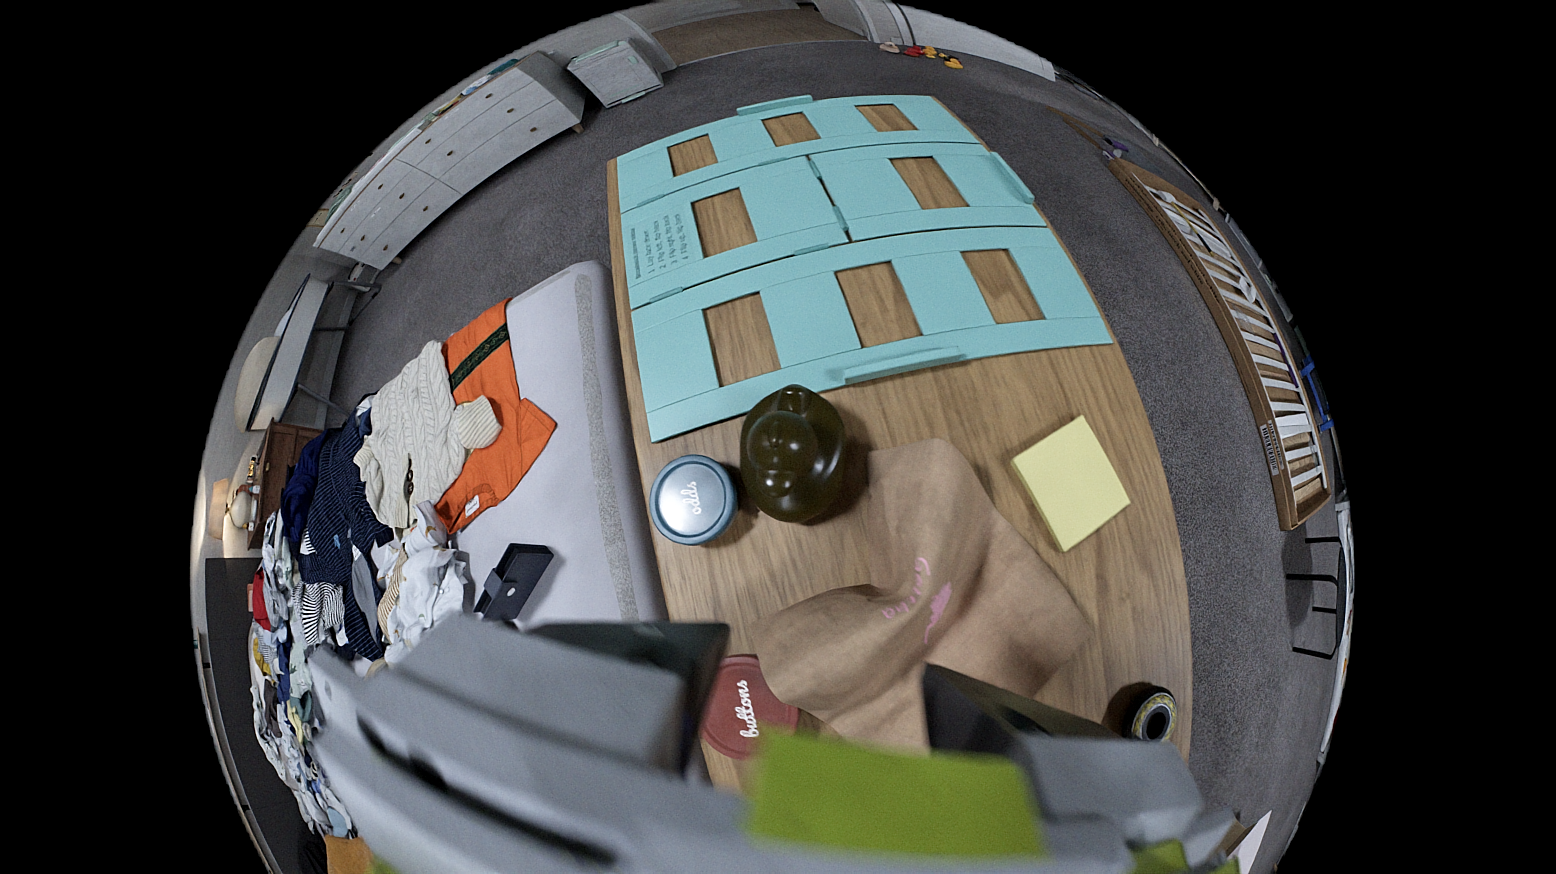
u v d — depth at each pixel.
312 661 0.061
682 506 0.368
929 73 0.974
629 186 0.402
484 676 0.062
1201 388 0.879
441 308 1.393
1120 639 0.325
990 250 0.339
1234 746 0.850
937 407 0.355
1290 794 0.642
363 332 1.565
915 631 0.319
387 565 0.653
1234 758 0.845
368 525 0.691
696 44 1.196
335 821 0.760
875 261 0.355
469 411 0.581
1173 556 0.312
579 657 0.072
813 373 0.367
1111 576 0.327
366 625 0.688
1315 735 0.596
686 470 0.368
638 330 0.396
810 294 0.366
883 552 0.342
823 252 0.363
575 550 0.592
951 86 0.964
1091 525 0.322
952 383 0.352
